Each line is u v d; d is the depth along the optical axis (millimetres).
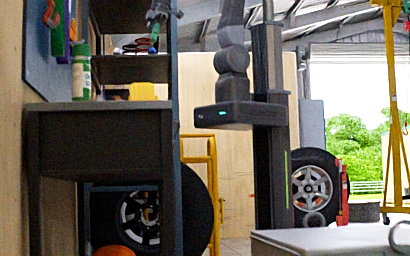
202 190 4255
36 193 2296
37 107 2327
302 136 9084
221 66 2770
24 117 2381
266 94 2867
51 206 2978
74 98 2395
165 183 2335
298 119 9003
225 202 8820
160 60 4400
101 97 2468
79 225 3823
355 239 1433
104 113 2383
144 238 4342
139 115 2392
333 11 13476
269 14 2951
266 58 2884
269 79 2869
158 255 4194
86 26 4213
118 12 4740
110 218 4195
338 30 16195
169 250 2312
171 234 2318
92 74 4599
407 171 9176
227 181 8850
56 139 2360
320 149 6521
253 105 2676
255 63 2929
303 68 15871
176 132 2736
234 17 2784
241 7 2810
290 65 9078
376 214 12161
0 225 1939
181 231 4127
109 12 4730
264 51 2888
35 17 2542
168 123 2357
